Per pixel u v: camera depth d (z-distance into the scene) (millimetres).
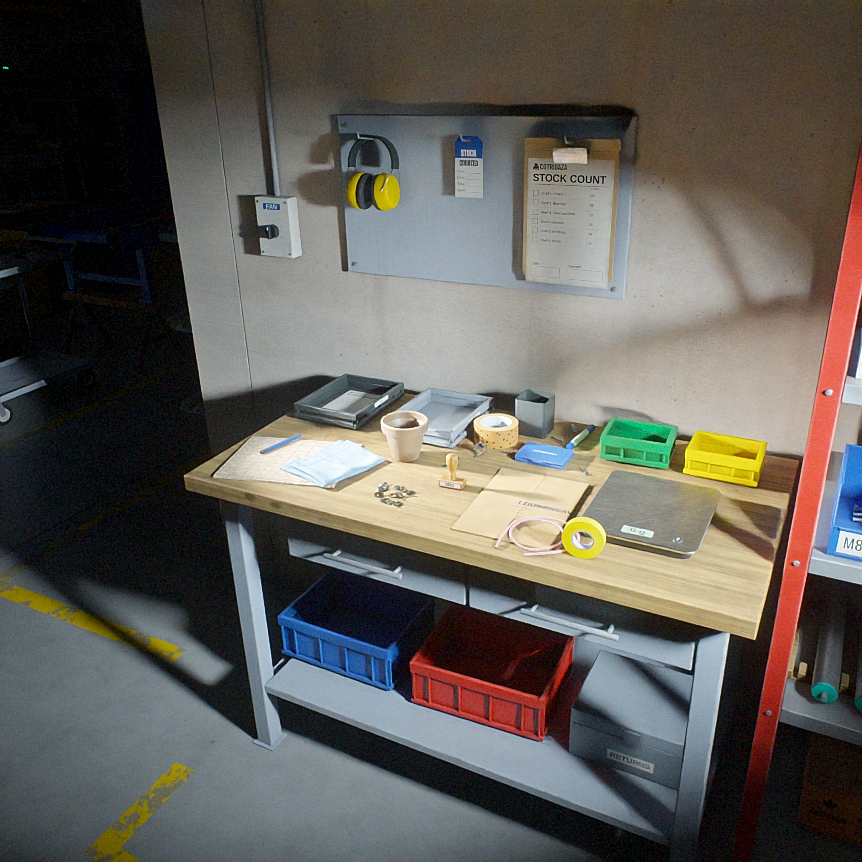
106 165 14954
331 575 2497
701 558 1580
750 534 1654
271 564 3028
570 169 1916
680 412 2068
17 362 4994
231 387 2774
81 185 11544
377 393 2370
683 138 1821
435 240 2182
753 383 1956
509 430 2031
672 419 2085
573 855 1994
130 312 6517
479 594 1749
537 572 1579
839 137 1683
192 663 2673
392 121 2109
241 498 1895
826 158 1708
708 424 2046
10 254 4798
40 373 4801
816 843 1870
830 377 1366
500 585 1712
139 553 3285
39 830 2102
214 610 2929
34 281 6317
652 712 1920
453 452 2034
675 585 1503
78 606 2973
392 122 2110
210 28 2276
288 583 3025
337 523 1781
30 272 6271
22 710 2498
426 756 2290
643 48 1789
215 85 2340
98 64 11300
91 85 14398
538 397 2137
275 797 2176
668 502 1720
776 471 1897
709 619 1443
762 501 1773
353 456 2000
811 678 1721
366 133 2156
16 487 3835
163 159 9473
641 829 1798
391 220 2221
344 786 2203
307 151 2283
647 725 1883
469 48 1965
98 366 5358
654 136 1848
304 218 2373
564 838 2038
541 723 2006
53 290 6625
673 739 1843
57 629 2854
